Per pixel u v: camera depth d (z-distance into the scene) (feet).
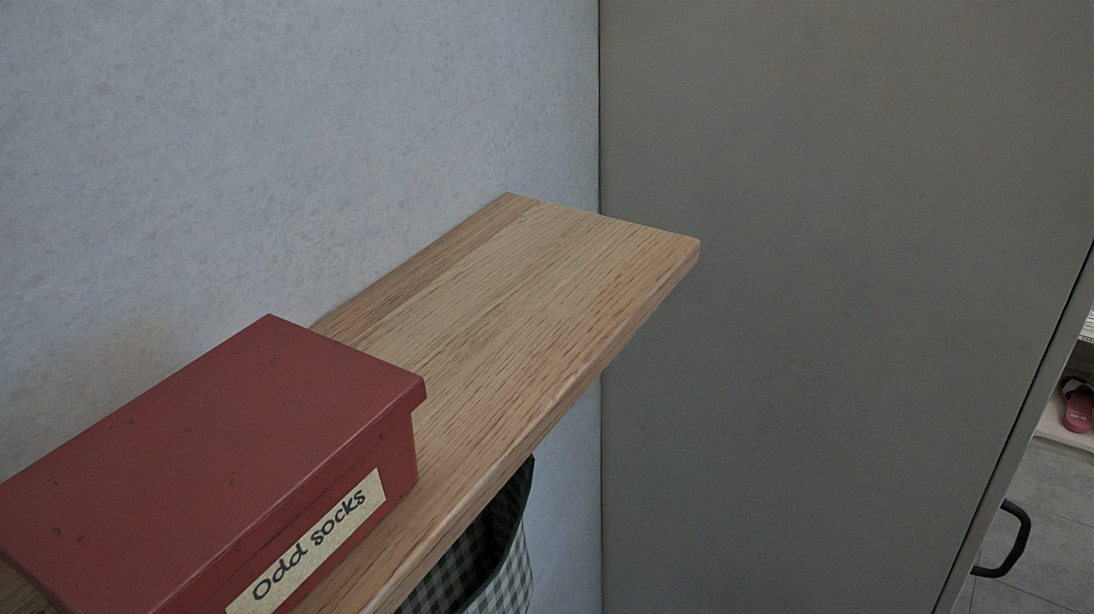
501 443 1.414
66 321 1.280
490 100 2.137
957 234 2.248
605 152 2.785
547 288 1.852
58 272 1.246
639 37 2.477
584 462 3.576
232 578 0.988
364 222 1.836
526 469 2.362
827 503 3.081
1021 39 1.913
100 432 1.133
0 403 1.225
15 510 1.011
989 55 1.969
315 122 1.620
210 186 1.445
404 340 1.698
